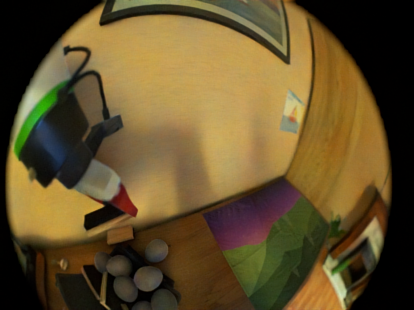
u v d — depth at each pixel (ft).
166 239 1.143
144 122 0.680
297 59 0.652
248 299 0.695
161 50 0.427
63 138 0.171
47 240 0.560
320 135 1.236
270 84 0.836
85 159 0.317
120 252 0.914
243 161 1.345
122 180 0.838
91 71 0.176
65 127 0.168
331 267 1.830
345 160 0.844
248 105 0.915
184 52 0.485
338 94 0.551
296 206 1.478
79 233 0.857
